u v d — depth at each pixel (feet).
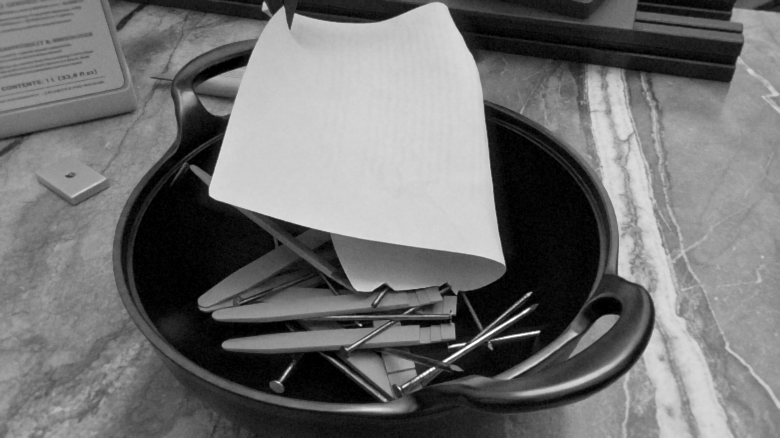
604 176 1.788
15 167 1.848
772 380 1.311
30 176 1.817
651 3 2.440
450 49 1.553
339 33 1.678
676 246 1.588
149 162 1.858
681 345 1.375
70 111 1.960
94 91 1.957
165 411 1.275
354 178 1.324
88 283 1.522
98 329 1.424
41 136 1.957
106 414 1.272
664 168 1.810
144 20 2.512
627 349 0.884
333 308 1.305
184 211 1.426
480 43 2.297
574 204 1.367
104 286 1.515
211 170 1.480
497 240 1.359
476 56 2.281
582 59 2.225
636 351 0.886
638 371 1.329
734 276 1.515
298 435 1.008
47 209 1.715
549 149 1.427
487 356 1.324
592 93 2.097
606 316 1.433
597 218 1.263
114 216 1.692
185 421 1.258
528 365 0.985
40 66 1.863
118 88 1.979
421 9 1.704
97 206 1.721
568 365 0.874
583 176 1.341
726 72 2.113
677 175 1.787
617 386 1.304
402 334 1.267
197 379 0.992
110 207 1.718
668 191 1.739
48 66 1.871
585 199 1.319
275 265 1.426
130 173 1.822
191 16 2.534
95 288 1.511
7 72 1.840
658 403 1.275
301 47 1.464
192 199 1.446
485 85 2.140
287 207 1.262
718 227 1.635
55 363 1.360
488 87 2.131
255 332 1.382
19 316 1.453
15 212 1.708
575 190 1.358
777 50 2.282
